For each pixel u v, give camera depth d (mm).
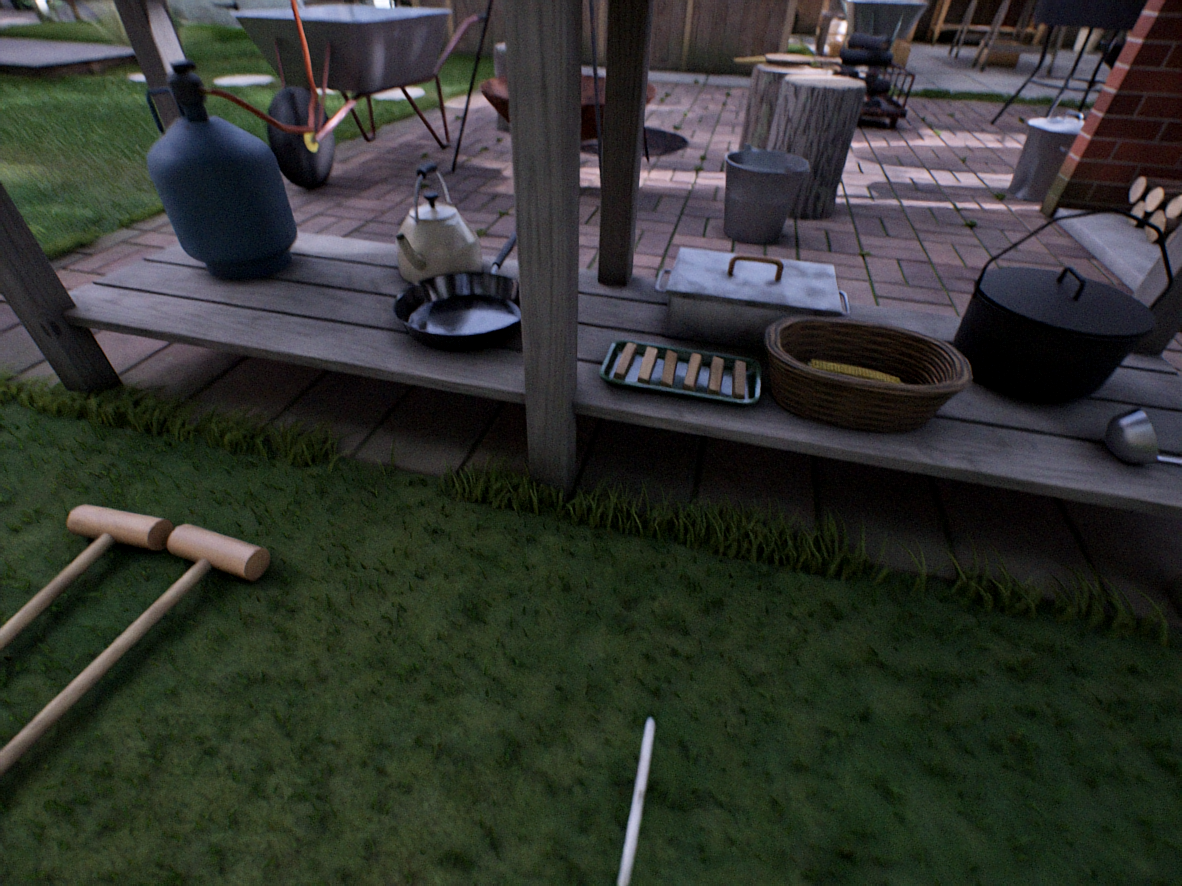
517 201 724
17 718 722
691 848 642
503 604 880
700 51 5206
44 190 2335
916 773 708
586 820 661
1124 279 1861
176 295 1211
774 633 852
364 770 696
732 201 1998
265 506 1008
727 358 1030
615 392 969
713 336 1094
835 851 639
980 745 735
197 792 673
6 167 2560
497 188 2473
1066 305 907
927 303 1719
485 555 952
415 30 2454
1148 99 2044
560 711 756
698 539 969
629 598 894
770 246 2034
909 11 4711
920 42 8292
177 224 1182
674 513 1026
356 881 612
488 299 1216
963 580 910
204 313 1149
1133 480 829
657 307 1215
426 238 1216
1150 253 1946
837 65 3801
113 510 943
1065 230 2233
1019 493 1087
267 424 1200
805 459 1148
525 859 630
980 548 981
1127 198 2236
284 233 1266
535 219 732
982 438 896
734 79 5078
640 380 971
